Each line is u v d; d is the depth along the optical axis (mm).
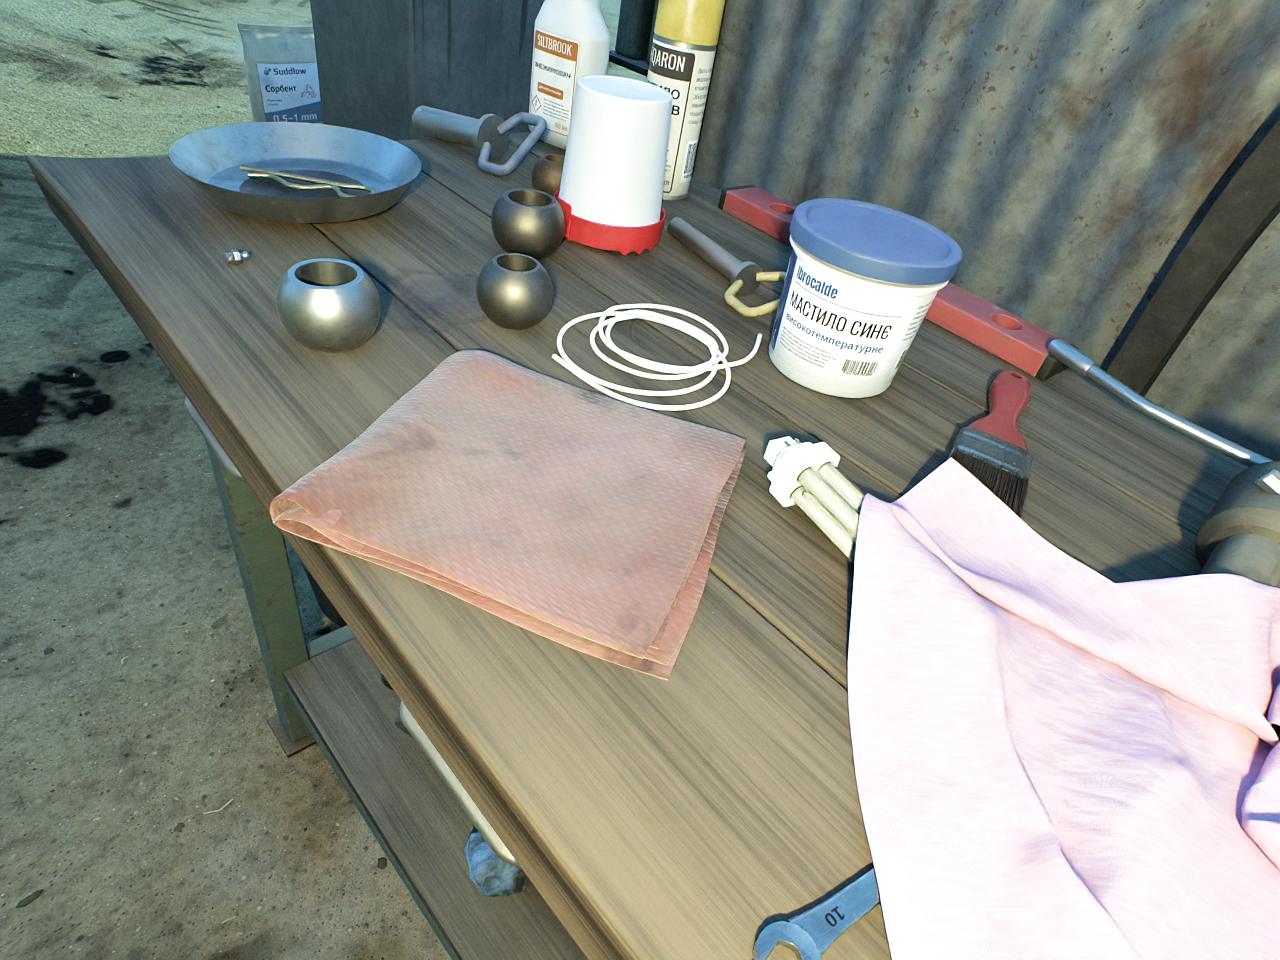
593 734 312
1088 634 392
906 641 362
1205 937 284
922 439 534
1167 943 272
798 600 391
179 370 491
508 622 349
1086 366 598
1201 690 367
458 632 340
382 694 1060
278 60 2901
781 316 560
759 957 252
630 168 650
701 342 592
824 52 1188
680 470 448
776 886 276
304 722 1162
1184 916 283
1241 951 287
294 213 596
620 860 274
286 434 425
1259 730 354
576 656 340
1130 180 951
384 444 407
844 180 1243
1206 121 877
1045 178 1022
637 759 306
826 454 437
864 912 270
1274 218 859
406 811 941
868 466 497
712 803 297
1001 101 1028
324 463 385
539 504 406
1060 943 260
